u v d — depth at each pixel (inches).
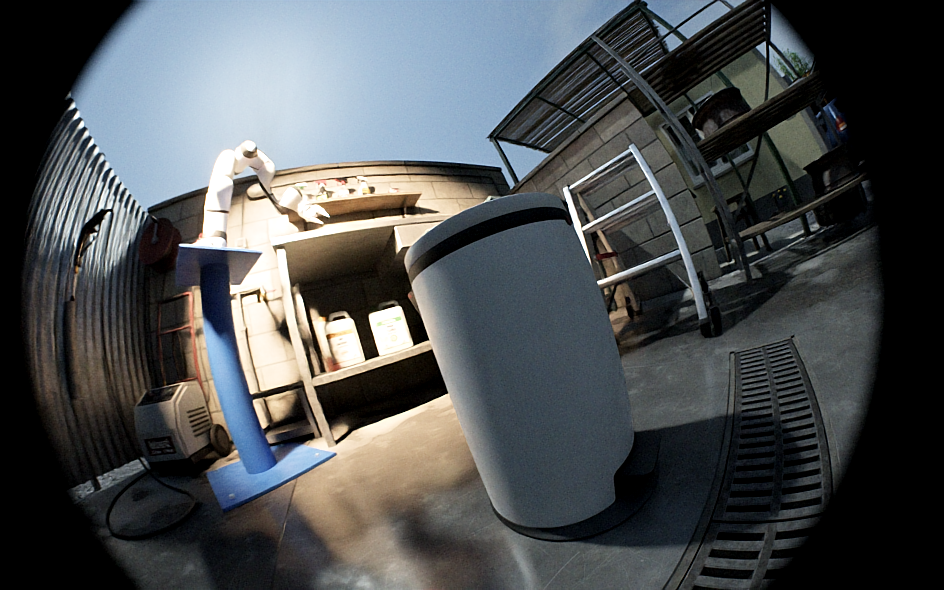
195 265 22.03
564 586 4.37
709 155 27.23
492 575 6.28
